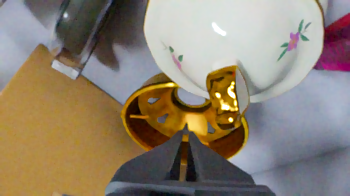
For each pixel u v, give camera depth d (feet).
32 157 0.745
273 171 1.117
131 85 0.971
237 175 0.371
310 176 0.985
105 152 0.915
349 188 0.842
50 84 0.880
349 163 0.902
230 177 0.364
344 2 0.613
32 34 0.902
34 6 0.820
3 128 0.719
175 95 0.954
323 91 0.814
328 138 0.948
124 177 0.349
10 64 1.034
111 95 1.027
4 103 0.749
